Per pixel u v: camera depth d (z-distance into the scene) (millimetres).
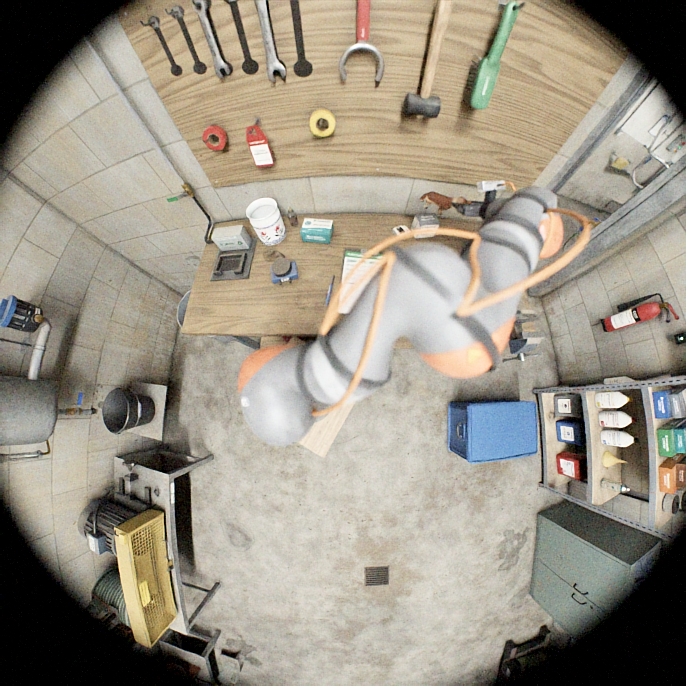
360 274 836
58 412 520
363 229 919
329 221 859
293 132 562
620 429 906
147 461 1175
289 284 828
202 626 811
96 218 736
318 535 1199
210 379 1562
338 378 309
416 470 1360
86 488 663
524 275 280
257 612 929
